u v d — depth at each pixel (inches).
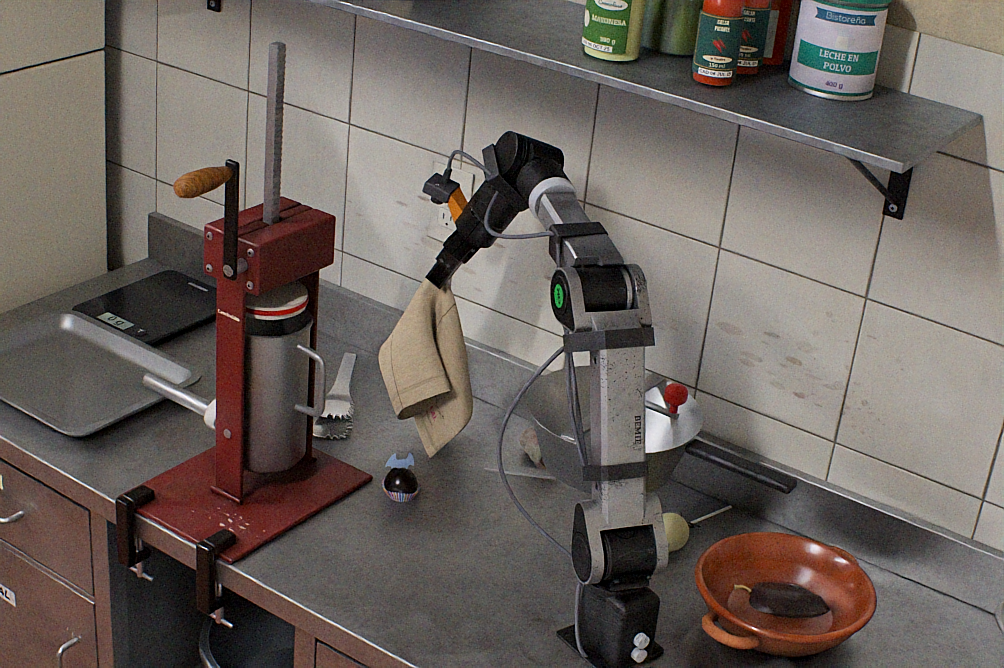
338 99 86.77
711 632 66.15
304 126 88.95
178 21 92.19
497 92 80.27
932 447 72.29
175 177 96.80
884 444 73.76
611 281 65.17
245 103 91.11
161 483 75.16
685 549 75.17
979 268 68.03
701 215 75.60
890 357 72.09
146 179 98.50
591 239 66.70
